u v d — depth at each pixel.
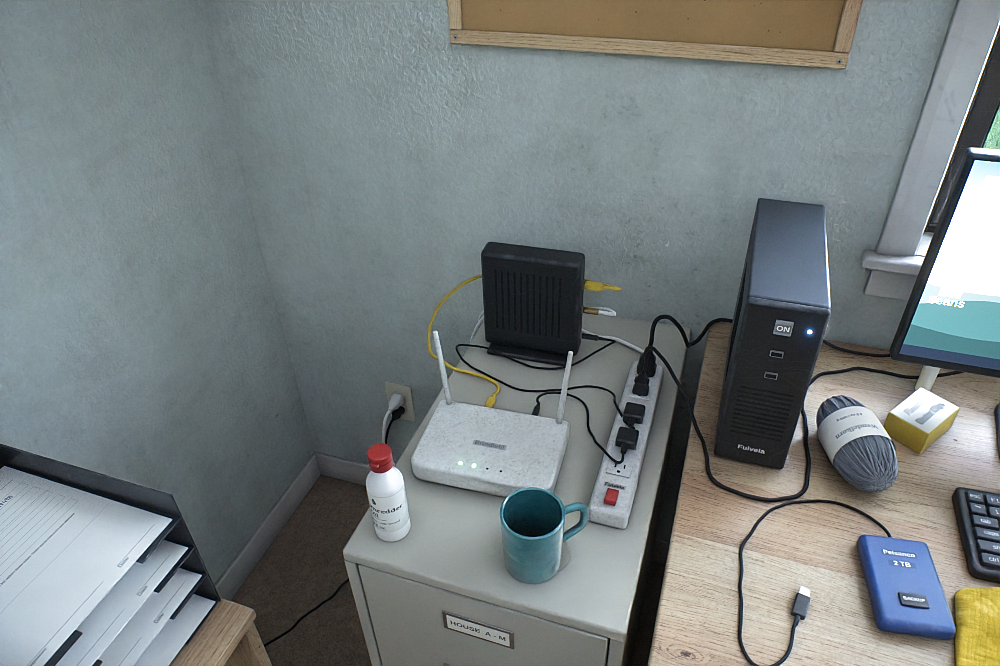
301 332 1.693
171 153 1.275
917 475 0.973
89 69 1.086
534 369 1.221
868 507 0.931
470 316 1.488
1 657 0.713
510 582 0.884
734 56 1.016
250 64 1.309
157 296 1.304
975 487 0.952
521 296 1.182
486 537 0.940
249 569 1.731
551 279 1.145
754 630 0.796
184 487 1.467
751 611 0.815
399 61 1.208
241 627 0.931
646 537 0.935
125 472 1.303
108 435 1.249
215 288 1.453
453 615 0.925
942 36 0.932
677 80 1.076
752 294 0.855
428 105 1.238
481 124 1.226
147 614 0.877
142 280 1.262
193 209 1.353
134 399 1.293
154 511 0.863
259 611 1.655
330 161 1.376
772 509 0.929
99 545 0.823
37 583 0.783
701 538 0.899
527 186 1.266
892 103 0.998
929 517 0.915
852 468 0.923
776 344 0.867
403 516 0.920
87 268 1.147
